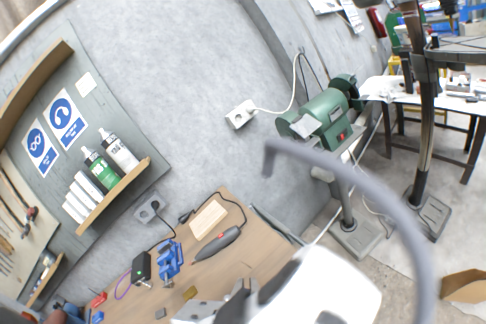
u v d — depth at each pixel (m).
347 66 1.146
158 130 0.639
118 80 0.516
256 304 0.061
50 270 0.327
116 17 0.423
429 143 0.479
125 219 0.634
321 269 0.062
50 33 0.267
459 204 0.446
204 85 0.685
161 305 0.397
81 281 0.524
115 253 0.626
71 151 0.449
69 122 0.423
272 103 0.864
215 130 0.754
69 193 0.419
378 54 1.503
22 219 0.302
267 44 0.772
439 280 0.308
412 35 0.282
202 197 0.791
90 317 0.412
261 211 0.760
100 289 0.588
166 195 0.708
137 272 0.522
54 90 0.355
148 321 0.350
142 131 0.609
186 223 0.717
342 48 1.082
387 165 1.177
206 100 0.705
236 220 0.567
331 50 1.018
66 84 0.381
